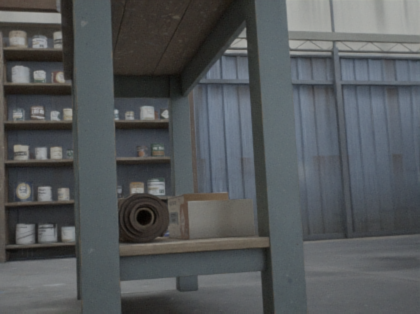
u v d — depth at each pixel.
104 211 1.106
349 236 6.583
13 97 5.796
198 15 1.651
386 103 7.054
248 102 6.659
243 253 1.187
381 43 7.209
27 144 5.773
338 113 6.742
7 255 5.543
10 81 5.808
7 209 5.557
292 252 1.186
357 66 7.020
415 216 6.988
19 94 5.814
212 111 6.543
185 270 1.155
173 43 1.892
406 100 7.159
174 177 2.233
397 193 6.971
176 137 2.252
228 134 6.524
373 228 6.838
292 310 1.170
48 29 5.963
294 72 6.844
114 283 1.094
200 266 1.163
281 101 1.221
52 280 2.999
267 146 1.201
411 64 7.205
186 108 2.276
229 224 1.356
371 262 3.092
